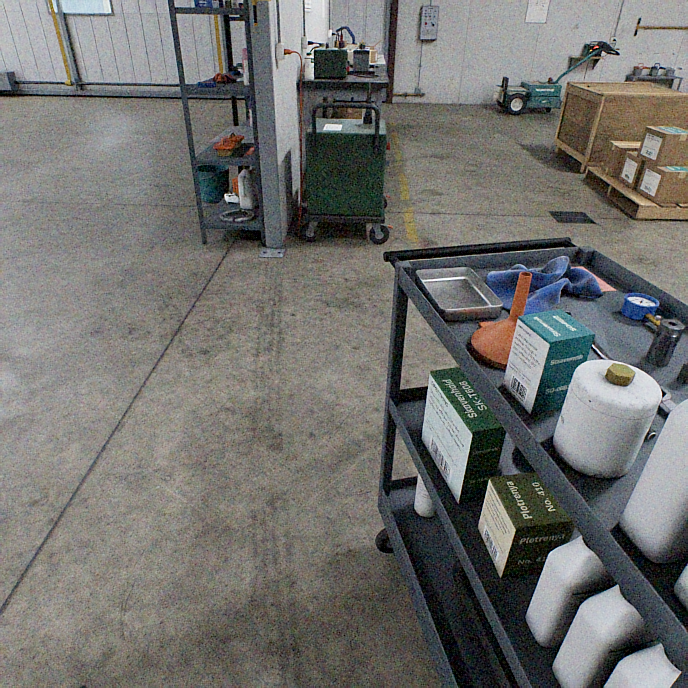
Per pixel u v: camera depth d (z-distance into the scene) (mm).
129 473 1739
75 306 2730
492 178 5024
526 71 9054
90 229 3710
